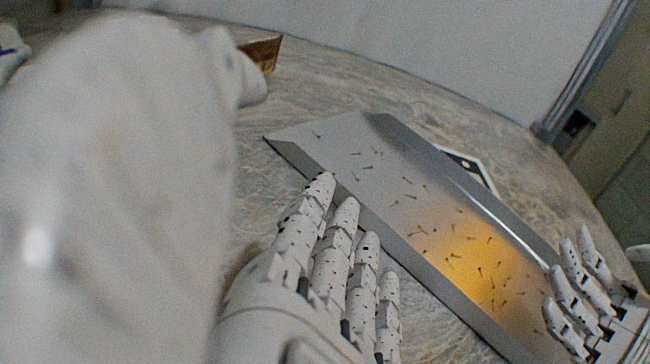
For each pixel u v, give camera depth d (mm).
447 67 652
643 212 1094
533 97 677
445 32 595
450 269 255
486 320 201
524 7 525
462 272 256
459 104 628
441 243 276
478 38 596
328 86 458
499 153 503
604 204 1384
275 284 68
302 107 383
